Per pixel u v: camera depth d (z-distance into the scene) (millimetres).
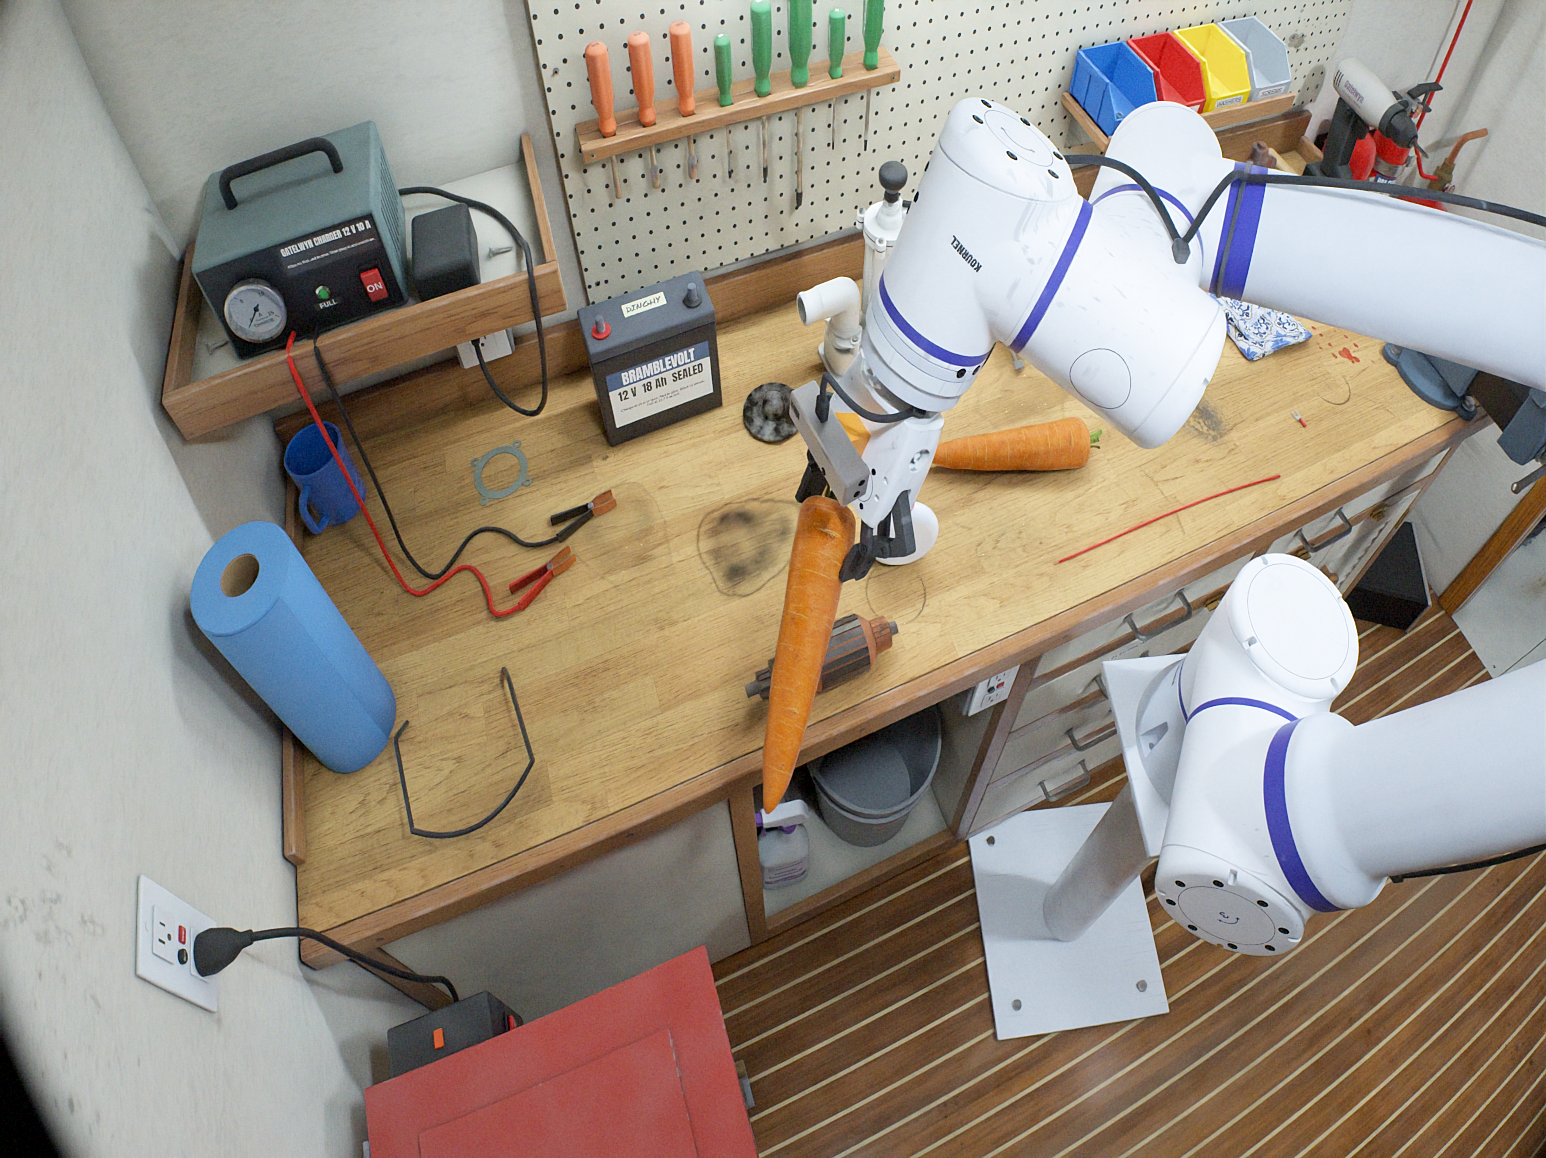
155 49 765
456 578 1065
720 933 1457
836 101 1122
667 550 1089
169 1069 558
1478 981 1597
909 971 1655
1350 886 699
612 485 1144
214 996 645
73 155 696
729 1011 1614
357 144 850
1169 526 1114
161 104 802
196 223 899
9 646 499
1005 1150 1485
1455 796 599
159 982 574
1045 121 1288
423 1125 747
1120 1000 1608
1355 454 1183
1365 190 533
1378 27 1469
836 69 1042
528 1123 751
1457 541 2013
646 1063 783
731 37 1005
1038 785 1637
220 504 898
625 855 1054
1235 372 1265
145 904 585
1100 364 544
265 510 1024
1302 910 744
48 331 618
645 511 1121
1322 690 848
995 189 521
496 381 1207
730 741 955
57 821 510
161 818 646
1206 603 1300
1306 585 915
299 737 868
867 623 977
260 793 838
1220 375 1261
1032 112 1266
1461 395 1203
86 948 504
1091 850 1420
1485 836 586
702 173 1113
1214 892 793
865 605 1048
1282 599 906
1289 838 722
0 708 474
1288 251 570
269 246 772
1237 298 619
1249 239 581
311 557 1078
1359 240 546
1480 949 1632
